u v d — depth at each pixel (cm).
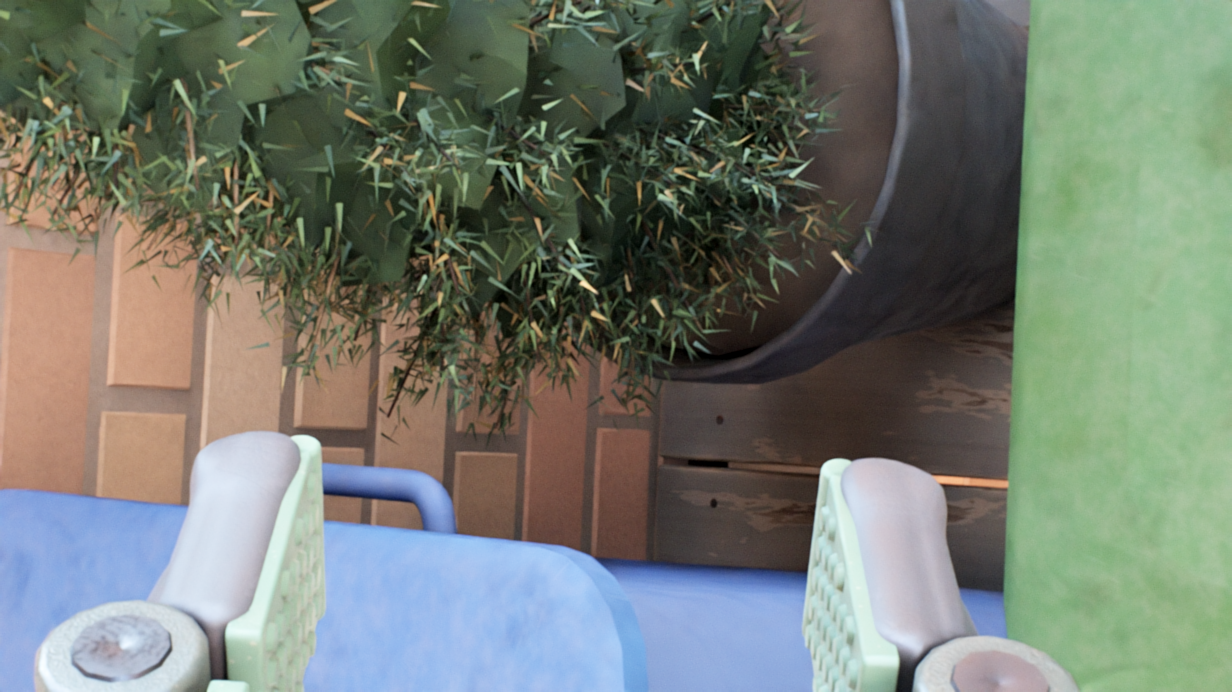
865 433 139.0
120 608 20.1
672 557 150.4
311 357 96.7
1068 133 79.3
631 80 100.4
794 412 143.3
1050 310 79.4
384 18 89.8
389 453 134.2
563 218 97.9
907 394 136.8
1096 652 77.3
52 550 93.8
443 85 94.5
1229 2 74.7
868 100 111.0
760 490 145.0
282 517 21.6
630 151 97.3
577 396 146.5
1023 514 79.9
